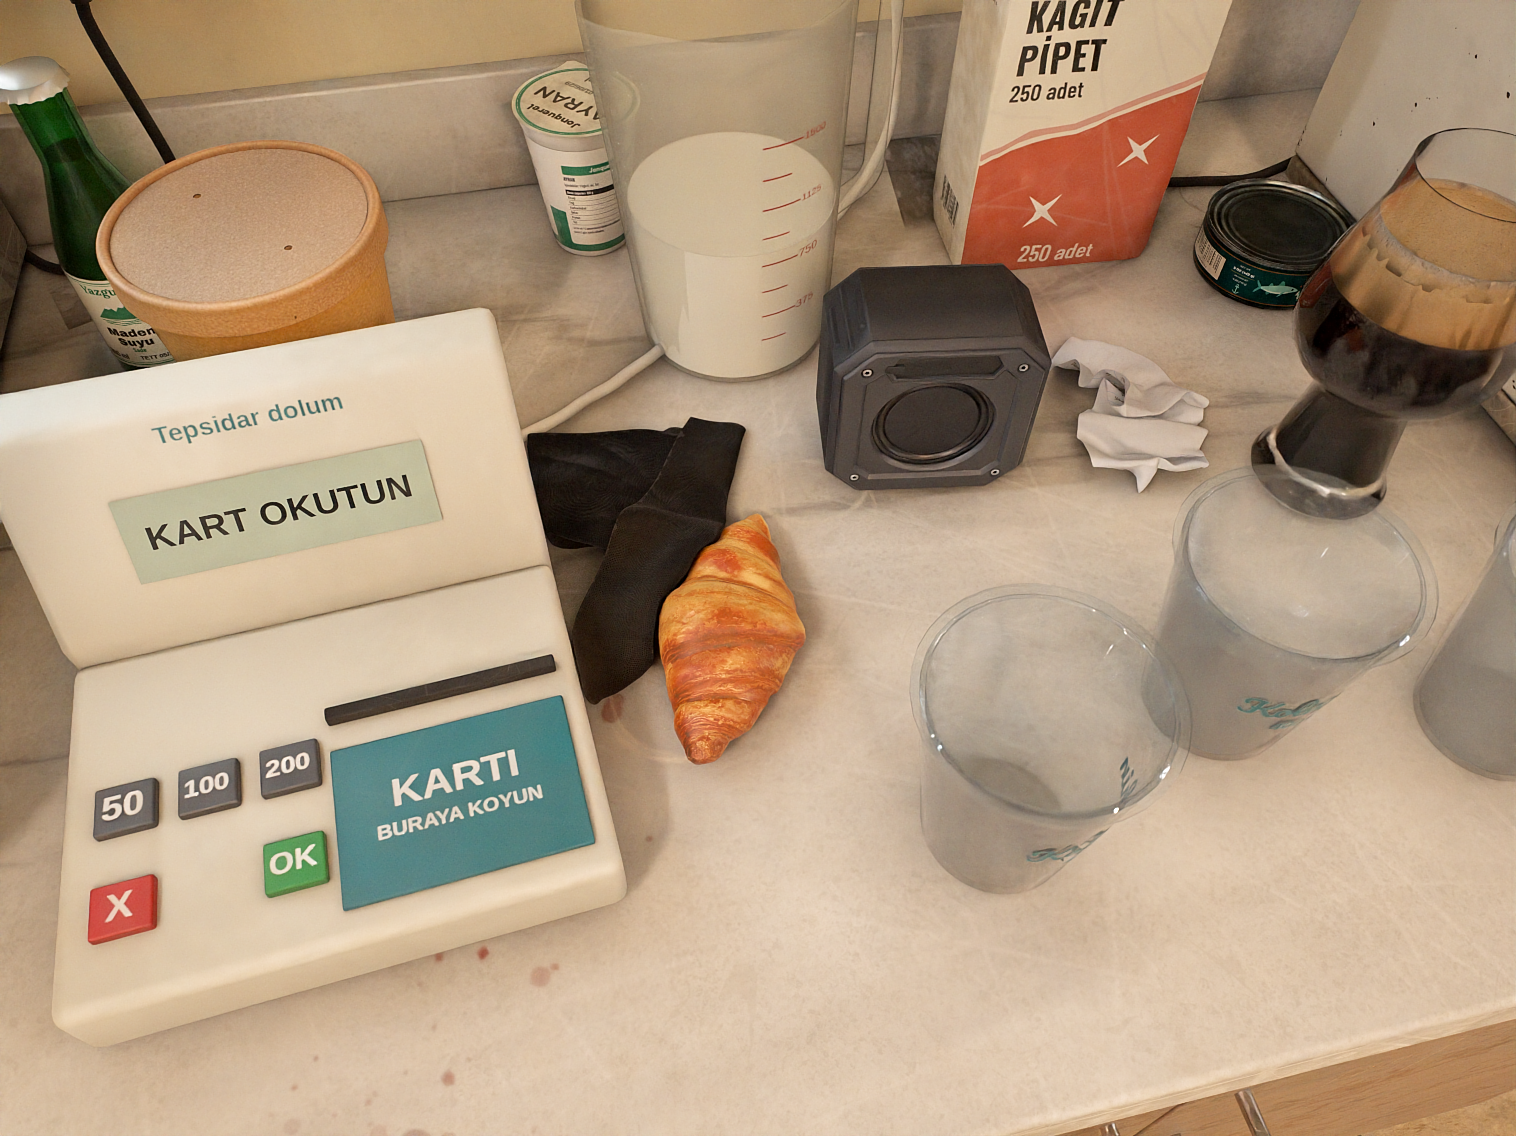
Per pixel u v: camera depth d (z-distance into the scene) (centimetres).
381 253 50.1
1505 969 43.5
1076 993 42.9
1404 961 43.7
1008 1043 41.8
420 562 48.0
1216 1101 66.5
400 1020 42.1
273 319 47.0
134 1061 41.1
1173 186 73.4
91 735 44.6
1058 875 45.6
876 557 55.3
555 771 43.6
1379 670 51.6
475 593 48.9
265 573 46.5
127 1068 41.0
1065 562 55.2
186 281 47.1
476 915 41.0
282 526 45.8
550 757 43.9
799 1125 40.0
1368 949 44.0
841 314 52.3
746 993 42.8
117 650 46.5
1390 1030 42.2
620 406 61.3
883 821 47.0
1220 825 47.0
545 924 44.3
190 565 45.5
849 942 44.0
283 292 46.4
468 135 69.6
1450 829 47.0
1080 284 67.7
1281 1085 67.3
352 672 46.4
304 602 47.5
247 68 65.2
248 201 50.4
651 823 46.8
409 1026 41.9
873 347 49.9
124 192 50.3
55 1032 41.7
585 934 44.1
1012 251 67.2
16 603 53.2
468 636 47.6
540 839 41.9
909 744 49.1
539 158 63.5
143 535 44.5
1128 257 68.9
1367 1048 43.1
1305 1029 42.1
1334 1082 72.2
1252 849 46.4
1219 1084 42.0
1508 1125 124.4
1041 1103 40.5
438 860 41.4
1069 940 44.1
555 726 44.7
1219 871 45.8
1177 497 57.7
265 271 47.5
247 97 65.1
